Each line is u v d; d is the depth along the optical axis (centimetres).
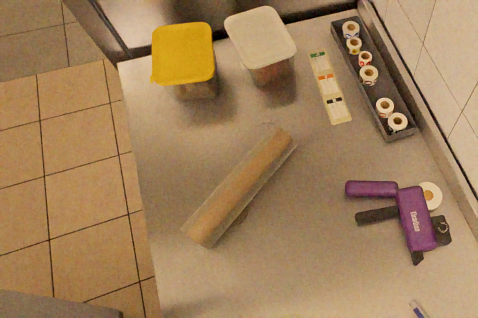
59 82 194.8
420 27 91.0
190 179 89.4
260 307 79.2
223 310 78.2
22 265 156.8
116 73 200.6
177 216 85.4
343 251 85.9
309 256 84.7
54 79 195.3
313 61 107.8
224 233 84.9
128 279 158.8
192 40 94.3
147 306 155.2
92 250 162.1
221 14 103.5
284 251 84.6
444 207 93.1
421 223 86.3
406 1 93.5
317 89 104.1
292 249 84.9
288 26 112.6
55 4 215.8
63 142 181.4
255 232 85.7
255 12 100.2
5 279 154.0
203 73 90.4
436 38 85.5
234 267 82.0
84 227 165.8
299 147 96.0
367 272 84.5
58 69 198.1
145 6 93.0
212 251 83.0
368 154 97.1
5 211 165.2
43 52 201.5
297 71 106.0
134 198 173.4
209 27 96.3
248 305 79.1
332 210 89.8
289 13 112.5
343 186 92.7
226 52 106.2
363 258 85.7
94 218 167.9
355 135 99.1
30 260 157.9
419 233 85.2
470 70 76.8
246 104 99.7
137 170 89.0
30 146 178.8
